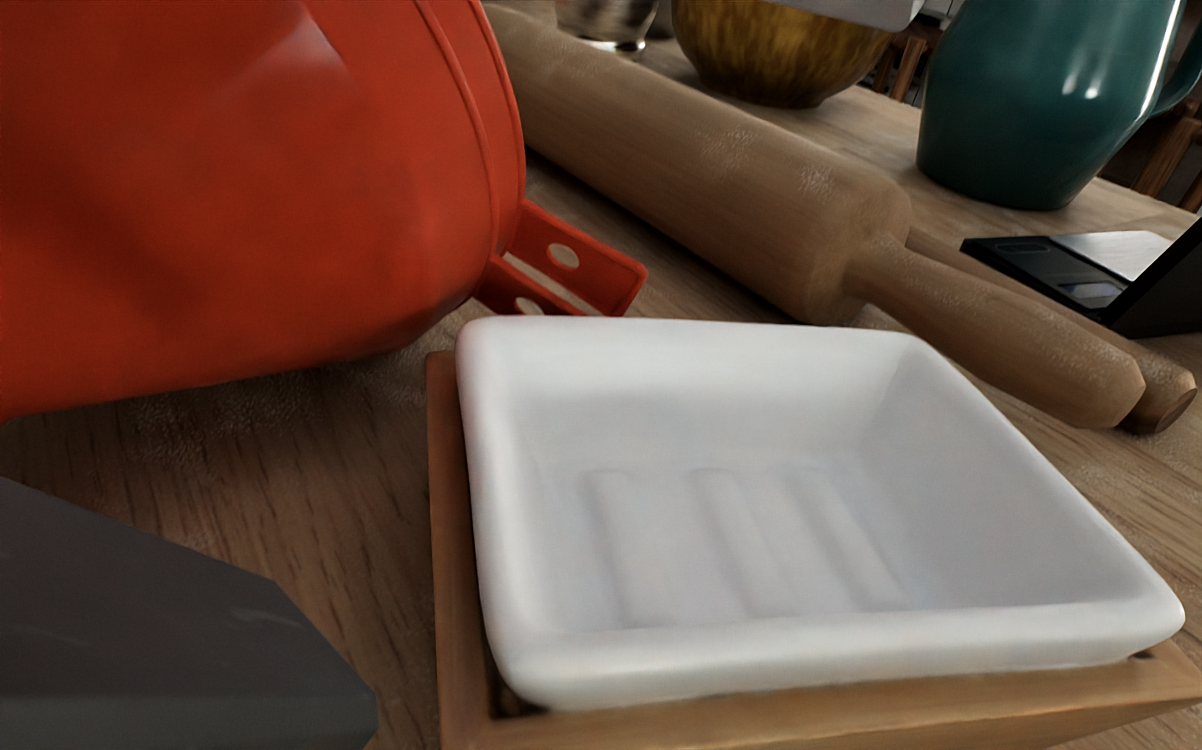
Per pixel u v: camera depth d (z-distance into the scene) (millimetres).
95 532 57
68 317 132
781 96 539
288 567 164
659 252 320
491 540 114
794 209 258
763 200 266
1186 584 199
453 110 141
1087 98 385
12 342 131
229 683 50
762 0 485
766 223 264
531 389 166
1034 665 123
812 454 184
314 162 131
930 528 162
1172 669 128
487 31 143
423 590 164
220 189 128
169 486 177
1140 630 119
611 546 149
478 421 135
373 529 176
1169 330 319
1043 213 437
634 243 324
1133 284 279
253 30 118
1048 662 122
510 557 112
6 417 145
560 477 166
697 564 151
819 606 147
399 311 167
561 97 343
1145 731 160
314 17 120
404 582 165
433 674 148
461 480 141
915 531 165
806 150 272
